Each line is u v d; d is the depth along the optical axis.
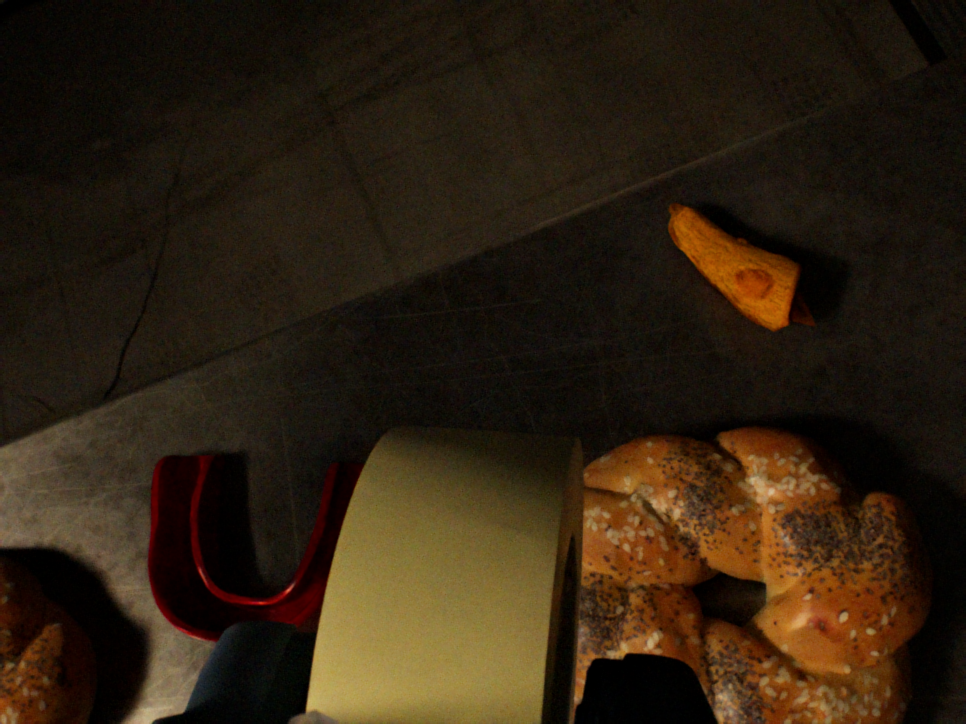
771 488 0.245
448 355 0.300
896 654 0.237
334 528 0.283
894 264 0.286
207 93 1.442
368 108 1.388
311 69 1.425
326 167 1.369
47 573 0.298
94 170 1.431
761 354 0.284
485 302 0.303
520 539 0.091
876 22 1.302
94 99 1.472
